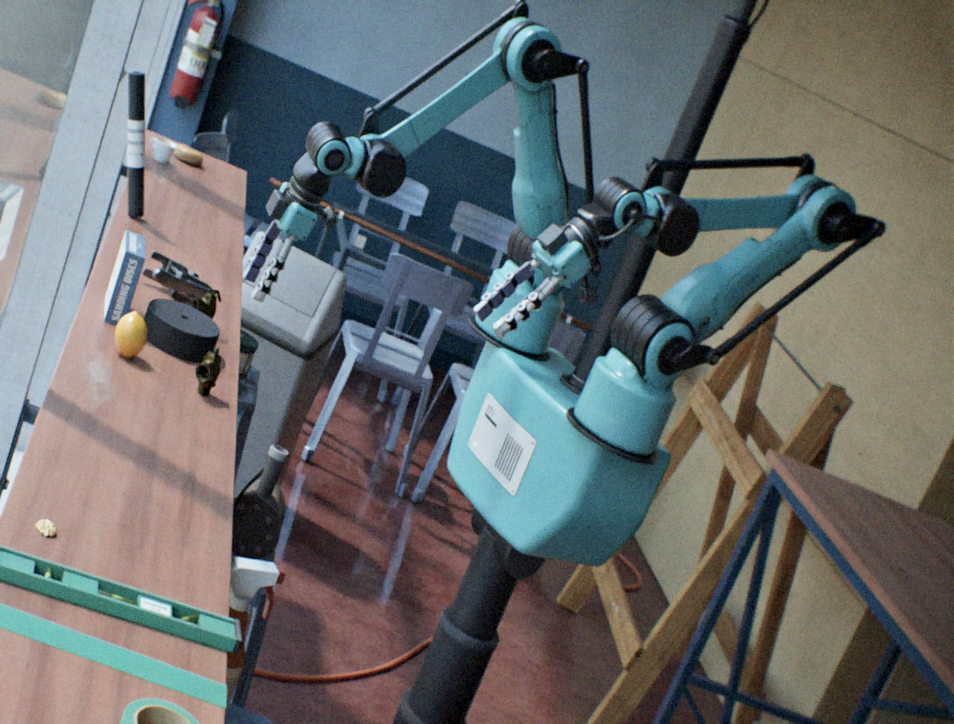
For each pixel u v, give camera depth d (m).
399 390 6.558
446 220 7.127
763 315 2.310
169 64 6.557
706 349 2.304
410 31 6.835
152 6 3.785
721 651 5.216
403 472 5.579
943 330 4.452
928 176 4.810
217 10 6.488
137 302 2.872
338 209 6.020
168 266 2.995
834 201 2.320
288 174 7.034
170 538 2.034
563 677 4.781
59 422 2.225
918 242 4.747
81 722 1.568
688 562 5.697
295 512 5.078
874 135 5.262
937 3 5.101
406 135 2.436
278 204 2.392
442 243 7.163
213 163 4.251
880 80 5.343
